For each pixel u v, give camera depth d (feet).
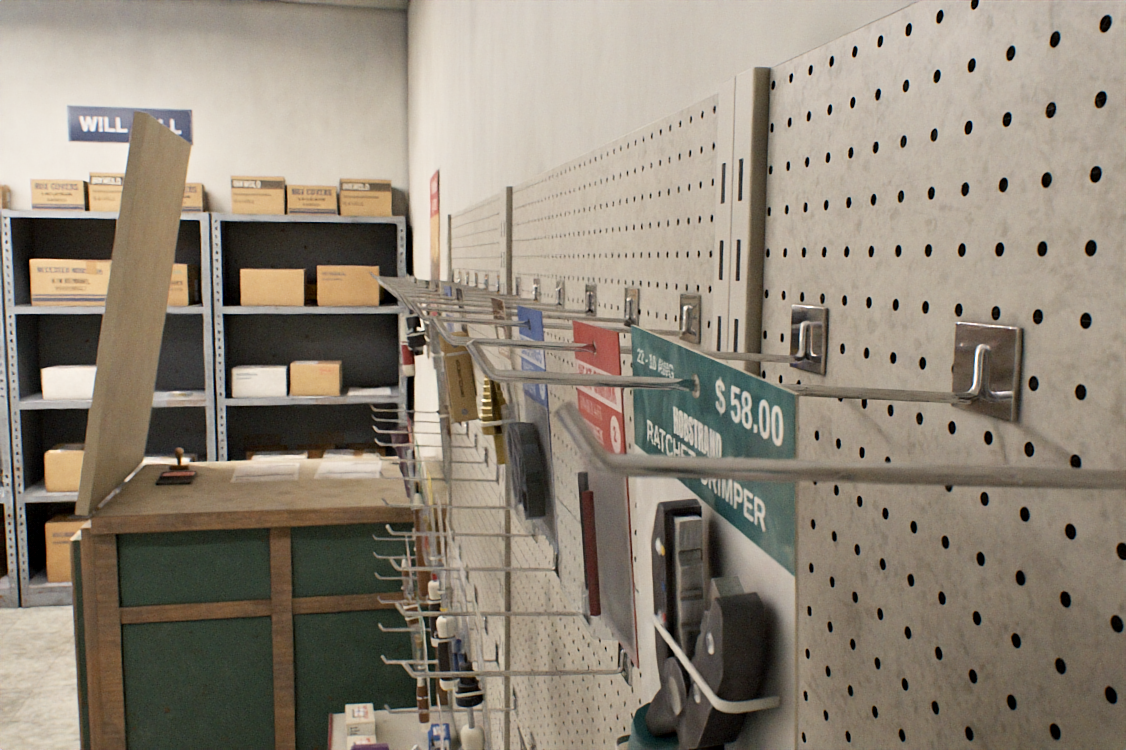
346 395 16.508
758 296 2.029
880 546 1.581
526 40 5.672
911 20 1.471
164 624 9.604
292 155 17.136
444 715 8.733
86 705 9.709
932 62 1.420
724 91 2.126
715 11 2.735
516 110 6.046
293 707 9.916
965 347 1.337
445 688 4.572
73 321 16.698
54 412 16.801
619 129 3.732
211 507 9.636
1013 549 1.259
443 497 10.159
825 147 1.746
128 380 10.012
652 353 1.391
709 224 2.320
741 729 1.156
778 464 0.680
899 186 1.511
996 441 1.290
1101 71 1.098
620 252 3.094
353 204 16.758
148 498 9.964
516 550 5.182
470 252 7.026
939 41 1.402
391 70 17.309
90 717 9.561
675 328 2.576
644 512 1.497
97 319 16.772
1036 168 1.206
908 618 1.502
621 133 3.705
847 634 1.691
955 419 1.378
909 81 1.479
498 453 2.915
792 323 1.866
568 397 3.874
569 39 4.561
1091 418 1.121
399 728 8.478
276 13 16.817
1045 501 1.199
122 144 16.560
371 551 9.936
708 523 1.214
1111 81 1.084
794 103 1.866
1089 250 1.121
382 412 17.936
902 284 1.507
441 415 4.888
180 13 16.510
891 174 1.533
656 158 2.716
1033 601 1.222
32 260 15.269
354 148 17.333
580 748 3.745
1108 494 1.097
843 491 1.699
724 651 1.018
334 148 17.265
